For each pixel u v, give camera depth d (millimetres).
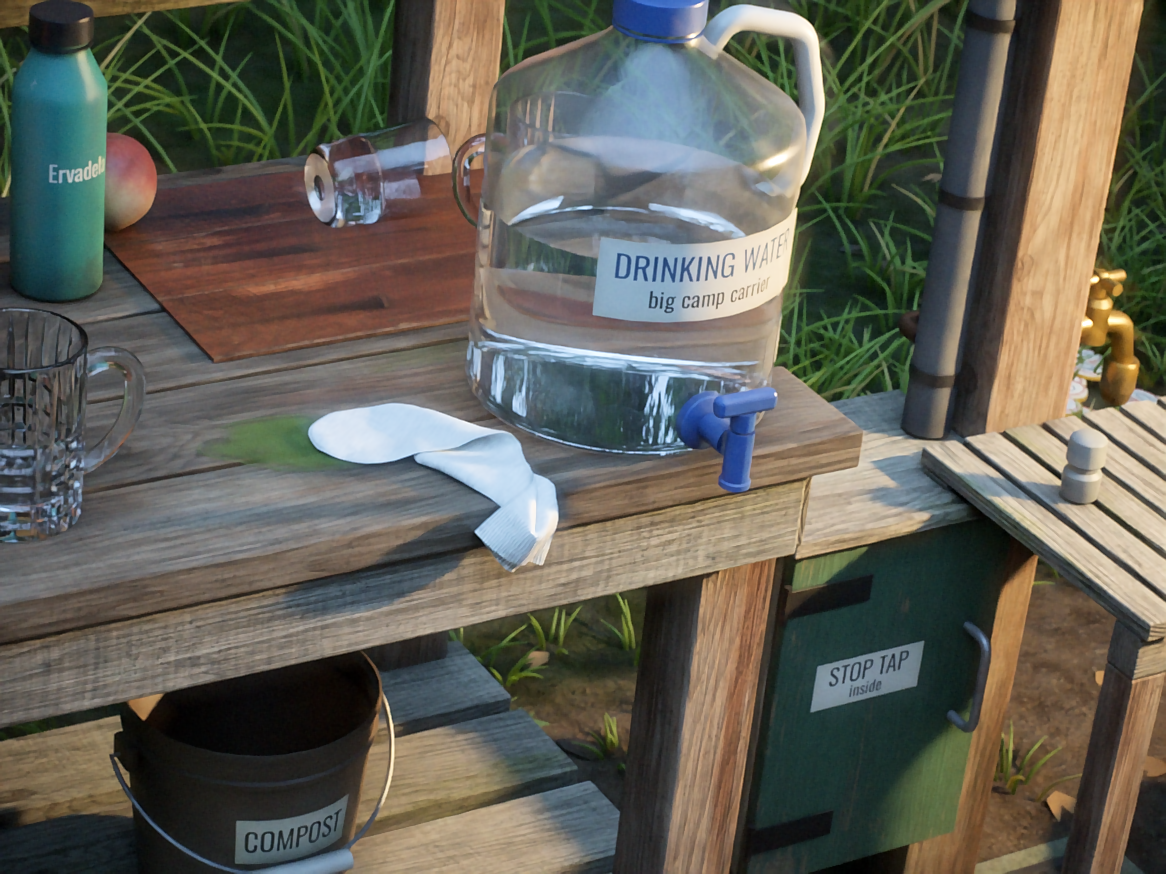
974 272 2732
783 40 4702
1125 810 2619
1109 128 2695
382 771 2663
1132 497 2699
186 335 2269
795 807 2803
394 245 2437
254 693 2522
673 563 2217
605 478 2137
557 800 2650
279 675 2514
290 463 2108
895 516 2675
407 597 2100
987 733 3003
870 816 2864
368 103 4378
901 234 4546
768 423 2236
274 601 2041
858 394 4062
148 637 2000
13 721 1974
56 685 1979
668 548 2207
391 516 2061
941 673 2819
